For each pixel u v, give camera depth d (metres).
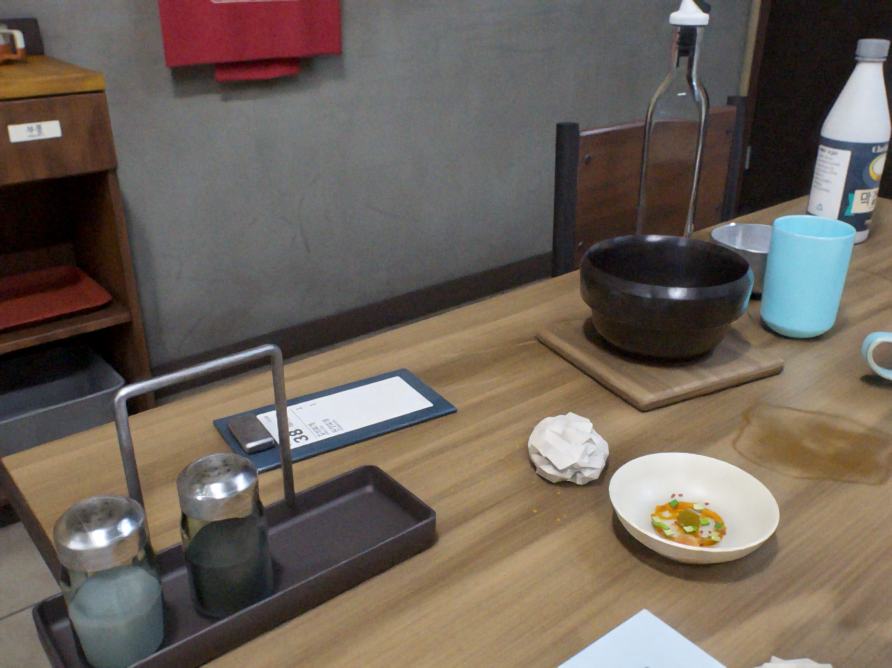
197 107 1.965
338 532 0.512
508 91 2.562
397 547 0.484
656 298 0.649
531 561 0.494
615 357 0.712
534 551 0.502
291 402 0.660
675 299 0.646
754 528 0.502
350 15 2.138
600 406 0.663
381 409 0.650
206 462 0.431
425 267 2.585
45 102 1.397
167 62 1.802
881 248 1.020
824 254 0.729
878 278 0.926
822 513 0.537
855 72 0.975
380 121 2.303
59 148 1.434
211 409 0.658
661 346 0.678
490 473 0.578
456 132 2.486
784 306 0.762
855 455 0.598
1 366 1.813
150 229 1.991
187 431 0.628
